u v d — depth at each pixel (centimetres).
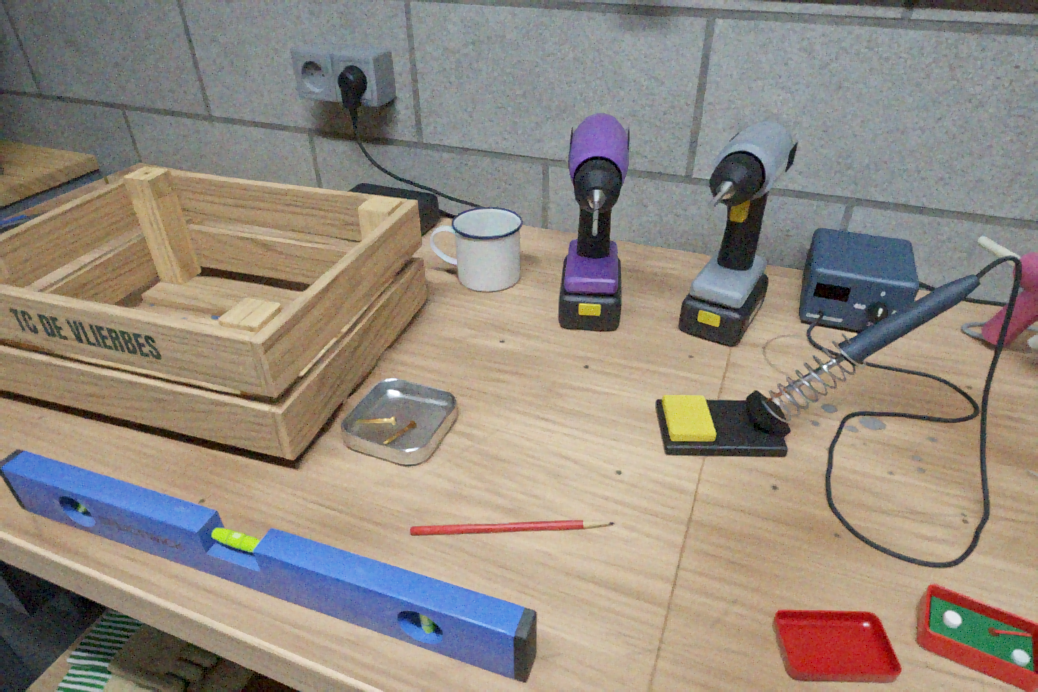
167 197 79.9
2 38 120.9
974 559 51.6
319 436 63.4
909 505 56.0
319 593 46.6
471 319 79.9
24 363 62.3
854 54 74.2
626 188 92.5
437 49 91.7
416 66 94.2
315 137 107.2
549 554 52.3
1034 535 53.4
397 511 55.9
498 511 55.8
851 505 56.0
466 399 67.8
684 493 57.3
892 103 75.4
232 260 84.7
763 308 81.4
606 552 52.4
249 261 83.9
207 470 59.9
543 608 48.4
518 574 50.8
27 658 140.3
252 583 49.3
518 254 84.8
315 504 56.6
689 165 87.6
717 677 44.2
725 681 43.9
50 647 142.3
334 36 96.4
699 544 52.9
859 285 73.2
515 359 73.3
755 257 77.9
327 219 76.5
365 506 56.3
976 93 72.0
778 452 60.2
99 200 75.3
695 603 48.6
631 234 96.0
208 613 48.3
